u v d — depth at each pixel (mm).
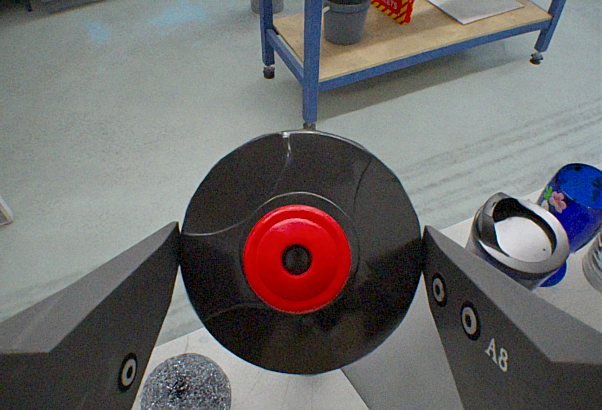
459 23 2168
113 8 2841
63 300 87
